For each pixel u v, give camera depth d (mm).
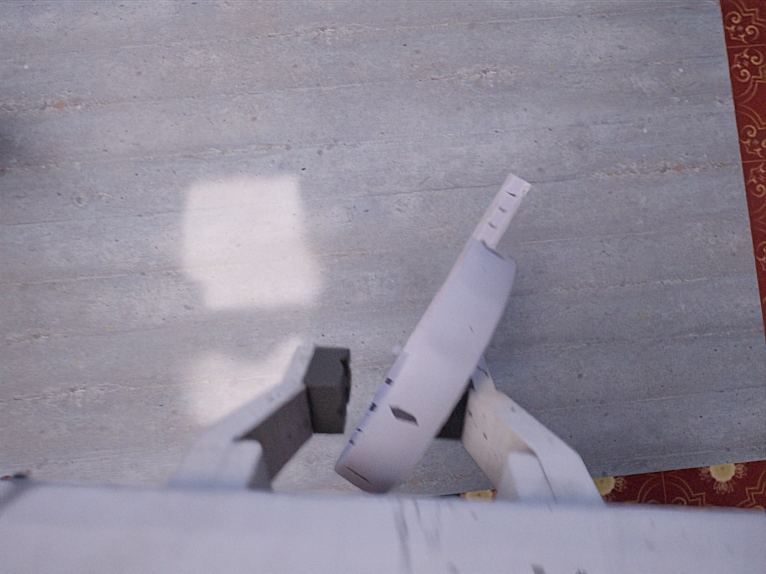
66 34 252
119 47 253
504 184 169
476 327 71
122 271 246
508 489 60
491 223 164
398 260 251
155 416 242
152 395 243
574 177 256
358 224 251
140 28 253
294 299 248
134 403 242
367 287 249
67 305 244
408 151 254
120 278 246
